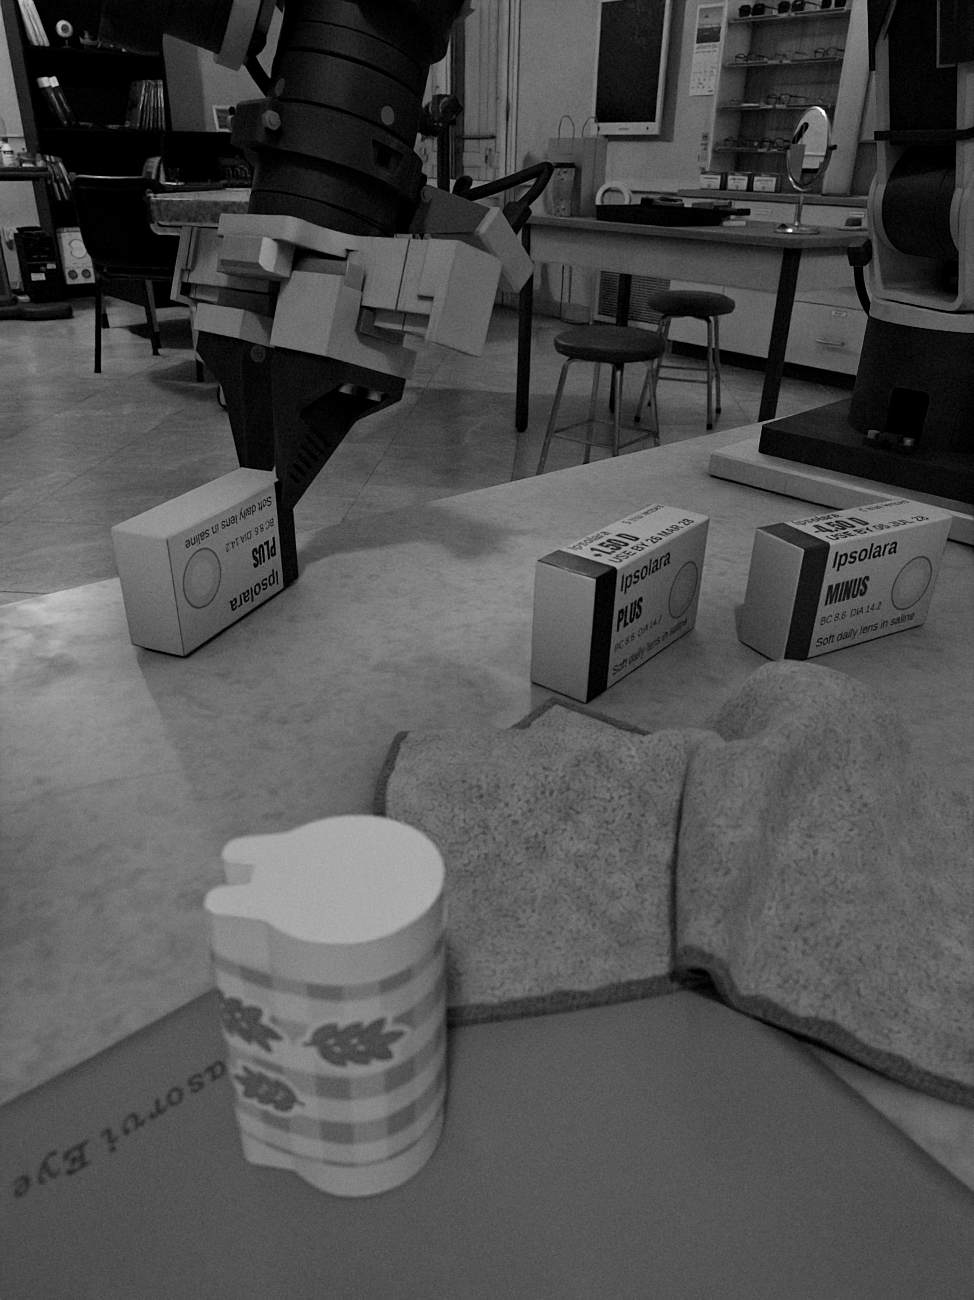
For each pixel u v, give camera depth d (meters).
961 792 0.254
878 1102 0.182
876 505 0.360
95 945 0.215
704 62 4.788
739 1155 0.171
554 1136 0.174
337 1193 0.162
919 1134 0.176
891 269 0.508
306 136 0.325
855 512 0.352
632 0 4.935
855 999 0.193
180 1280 0.150
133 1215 0.159
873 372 0.505
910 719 0.309
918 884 0.221
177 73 6.632
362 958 0.137
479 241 0.399
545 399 4.020
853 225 2.771
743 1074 0.187
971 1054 0.189
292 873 0.148
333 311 0.324
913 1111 0.181
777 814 0.215
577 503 0.496
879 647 0.355
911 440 0.481
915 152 0.465
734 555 0.435
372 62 0.326
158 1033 0.193
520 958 0.210
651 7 4.861
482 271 0.305
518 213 0.413
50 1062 0.187
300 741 0.291
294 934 0.136
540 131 5.777
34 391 3.982
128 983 0.205
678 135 5.038
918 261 0.512
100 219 3.944
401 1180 0.164
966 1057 0.188
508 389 4.178
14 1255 0.153
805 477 0.500
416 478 3.005
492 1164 0.169
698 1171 0.168
